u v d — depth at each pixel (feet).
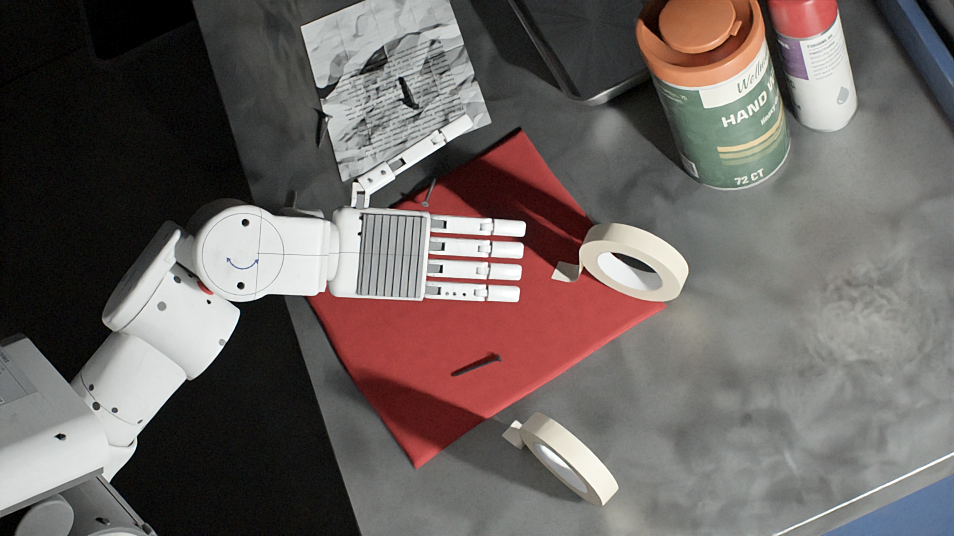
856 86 6.157
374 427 5.986
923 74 6.066
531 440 5.536
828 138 6.079
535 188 6.301
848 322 5.697
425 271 5.531
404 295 5.517
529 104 6.507
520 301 6.080
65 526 3.977
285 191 6.611
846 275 5.787
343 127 6.688
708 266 5.950
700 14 5.626
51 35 11.796
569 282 6.064
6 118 11.511
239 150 6.777
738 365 5.730
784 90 6.232
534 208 6.258
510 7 6.772
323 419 6.061
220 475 9.638
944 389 5.481
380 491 5.854
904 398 5.505
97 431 3.879
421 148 5.536
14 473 3.764
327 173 6.600
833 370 5.625
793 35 5.696
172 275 5.288
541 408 5.851
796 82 5.918
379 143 6.601
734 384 5.699
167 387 5.364
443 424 5.913
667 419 5.702
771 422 5.594
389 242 5.478
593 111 6.412
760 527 5.421
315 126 6.734
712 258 5.962
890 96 6.097
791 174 6.046
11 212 11.064
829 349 5.667
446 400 5.958
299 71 6.901
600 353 5.895
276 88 6.888
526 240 6.200
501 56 6.660
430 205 6.388
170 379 5.351
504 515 5.686
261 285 5.258
